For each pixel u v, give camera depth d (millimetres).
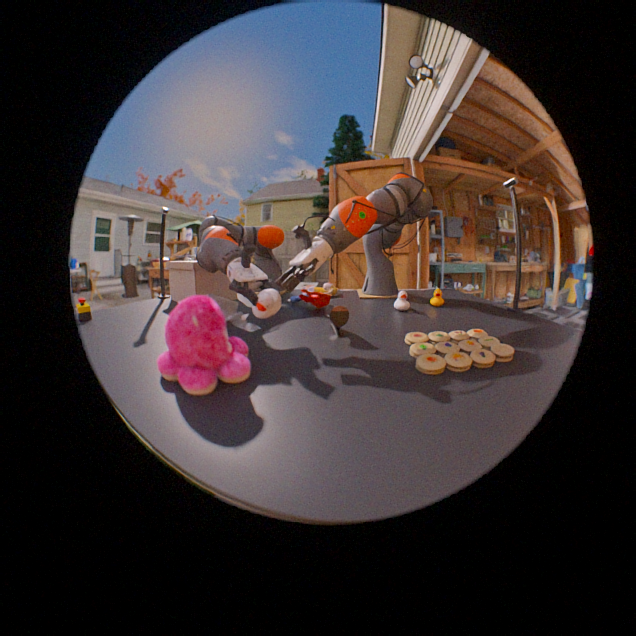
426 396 227
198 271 705
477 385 213
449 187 2496
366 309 809
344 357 393
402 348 419
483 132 1618
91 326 209
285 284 447
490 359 256
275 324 602
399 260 1849
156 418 111
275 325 593
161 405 140
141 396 132
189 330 235
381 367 341
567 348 149
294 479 95
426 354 341
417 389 251
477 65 377
